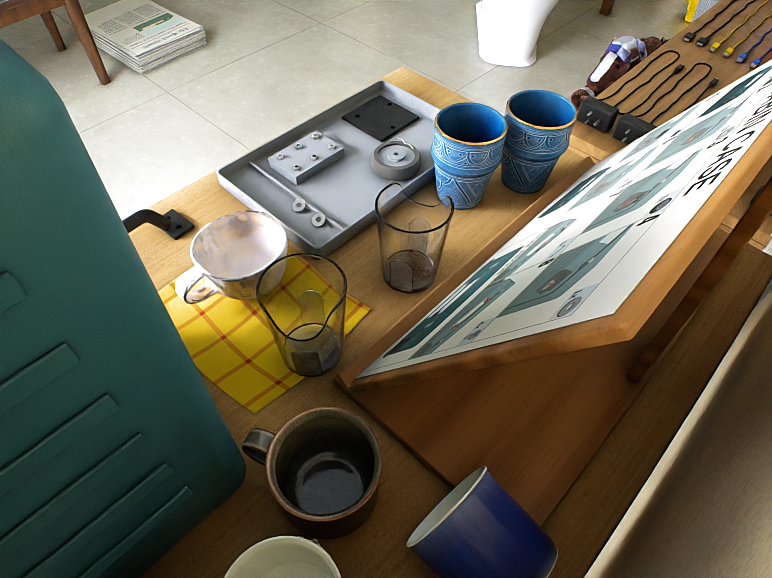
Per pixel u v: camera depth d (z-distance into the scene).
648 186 0.366
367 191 0.663
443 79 2.226
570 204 0.524
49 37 2.441
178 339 0.275
